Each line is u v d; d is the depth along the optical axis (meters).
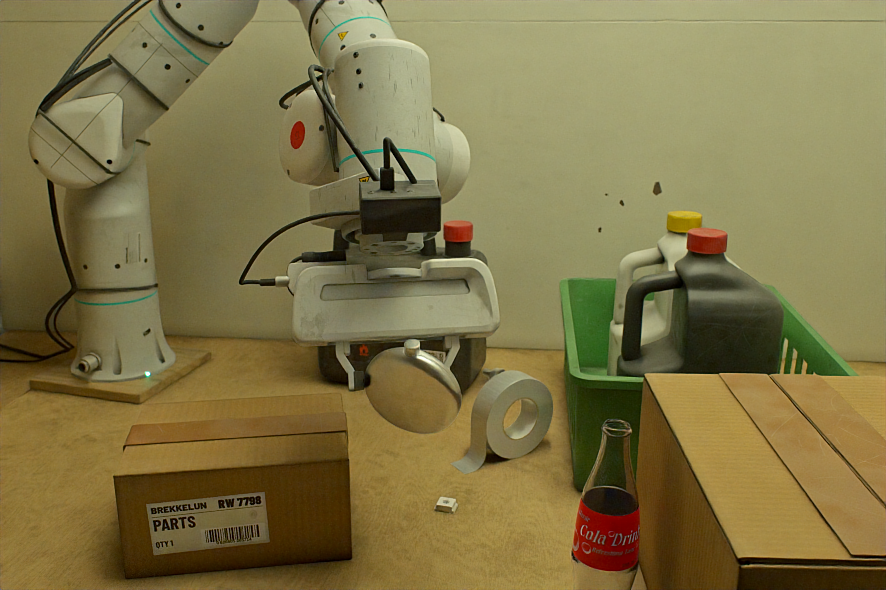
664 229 1.421
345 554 0.898
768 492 0.648
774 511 0.623
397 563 0.896
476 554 0.912
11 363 1.440
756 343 1.028
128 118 1.181
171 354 1.403
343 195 0.810
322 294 0.822
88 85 1.175
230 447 0.889
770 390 0.830
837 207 1.382
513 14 1.351
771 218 1.398
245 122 1.445
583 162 1.404
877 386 0.844
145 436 0.910
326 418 0.953
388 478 1.068
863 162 1.358
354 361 1.325
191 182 1.484
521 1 1.344
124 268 1.297
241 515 0.866
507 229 1.449
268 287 1.524
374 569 0.886
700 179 1.392
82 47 1.438
